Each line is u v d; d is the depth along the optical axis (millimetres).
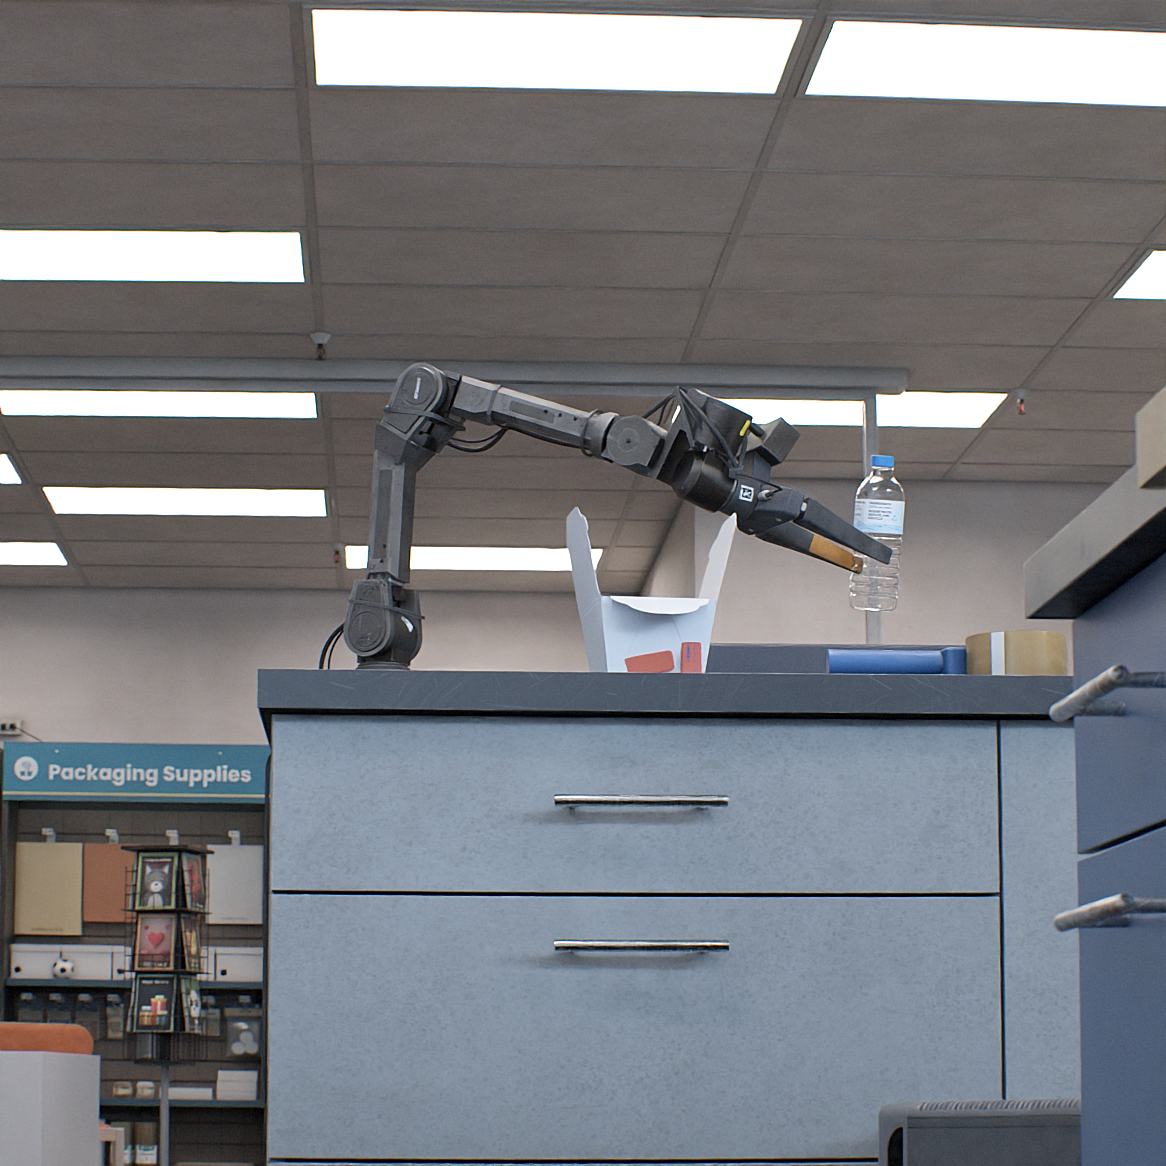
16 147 8028
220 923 14421
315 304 9607
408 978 2957
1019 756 3032
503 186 8405
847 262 9146
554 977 2966
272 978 2948
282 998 2945
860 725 3028
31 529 13253
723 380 10391
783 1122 2955
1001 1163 2714
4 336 9984
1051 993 2993
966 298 9539
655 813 3000
